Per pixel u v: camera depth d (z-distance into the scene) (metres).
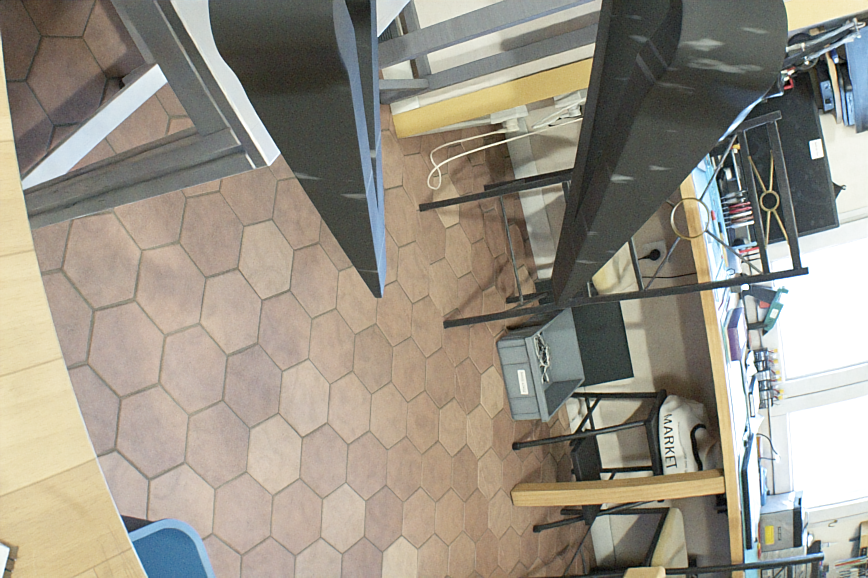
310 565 1.266
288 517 1.268
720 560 2.259
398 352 1.757
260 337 1.370
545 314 2.445
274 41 0.105
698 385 2.334
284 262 1.493
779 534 1.996
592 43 1.695
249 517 1.184
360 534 1.428
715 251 1.827
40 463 0.203
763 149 2.110
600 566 2.507
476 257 2.241
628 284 1.999
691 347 2.348
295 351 1.444
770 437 2.186
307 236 1.580
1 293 0.214
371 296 1.725
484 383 2.088
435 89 1.894
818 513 2.047
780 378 2.134
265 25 0.103
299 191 1.597
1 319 0.211
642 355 2.440
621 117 0.125
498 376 2.175
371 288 0.146
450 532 1.722
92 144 0.989
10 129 0.235
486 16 1.171
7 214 0.225
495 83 1.873
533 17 1.147
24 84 1.039
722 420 1.708
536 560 2.087
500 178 2.539
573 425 2.565
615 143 0.126
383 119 1.974
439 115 1.942
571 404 2.568
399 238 1.896
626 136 0.121
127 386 1.062
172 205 1.268
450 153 2.262
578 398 2.553
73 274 1.038
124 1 0.520
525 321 2.410
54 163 0.920
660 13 0.142
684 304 2.360
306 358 1.470
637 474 2.448
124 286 1.122
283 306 1.453
